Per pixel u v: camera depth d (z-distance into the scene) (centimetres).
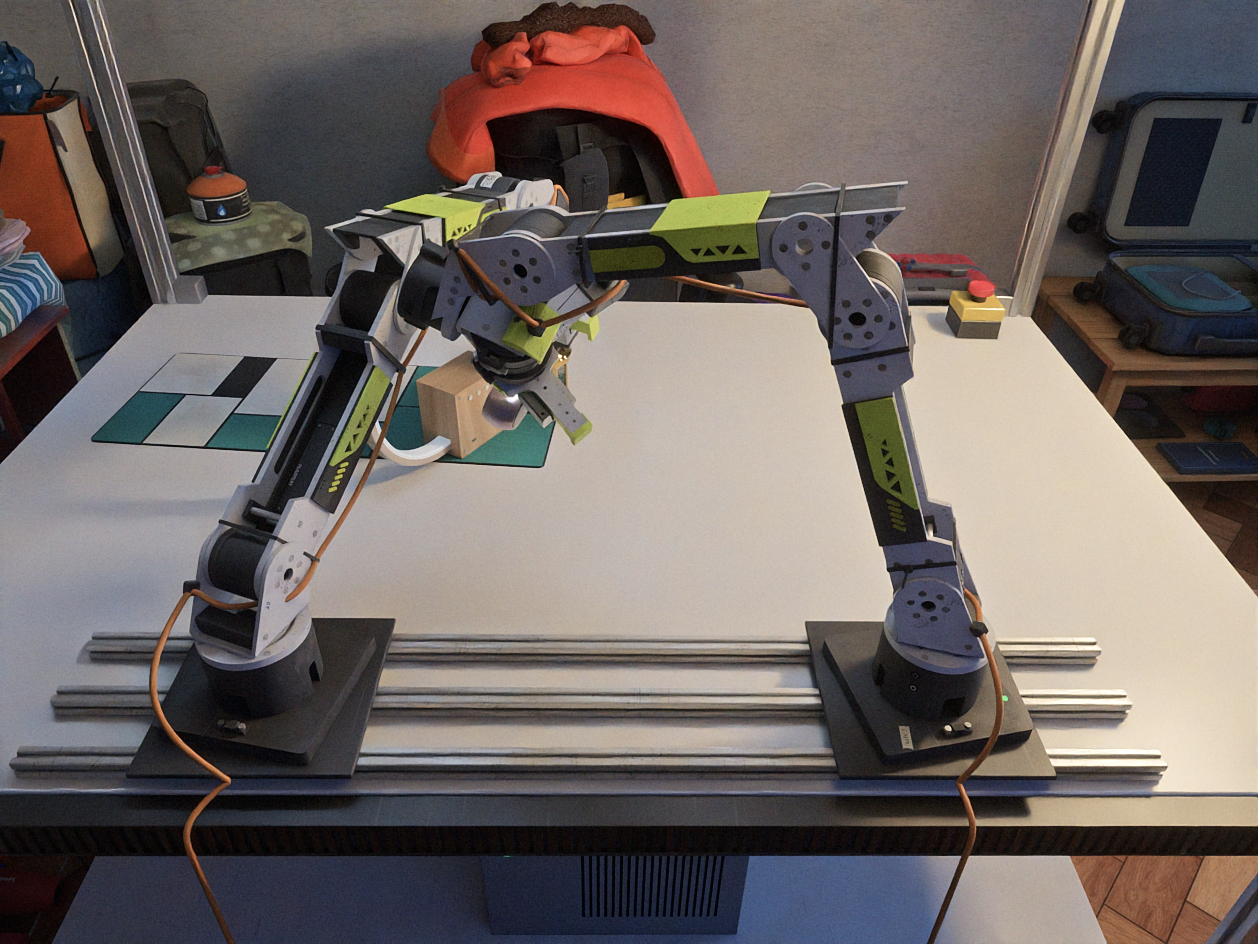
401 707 85.3
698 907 125.5
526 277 68.4
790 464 120.6
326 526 107.9
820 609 98.6
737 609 98.3
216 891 133.2
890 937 130.1
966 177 237.9
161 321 149.4
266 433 123.1
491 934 128.7
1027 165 237.0
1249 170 230.2
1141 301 218.5
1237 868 165.1
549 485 115.6
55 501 110.5
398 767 79.0
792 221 61.0
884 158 233.8
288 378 135.0
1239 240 240.3
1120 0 129.9
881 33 216.6
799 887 135.8
